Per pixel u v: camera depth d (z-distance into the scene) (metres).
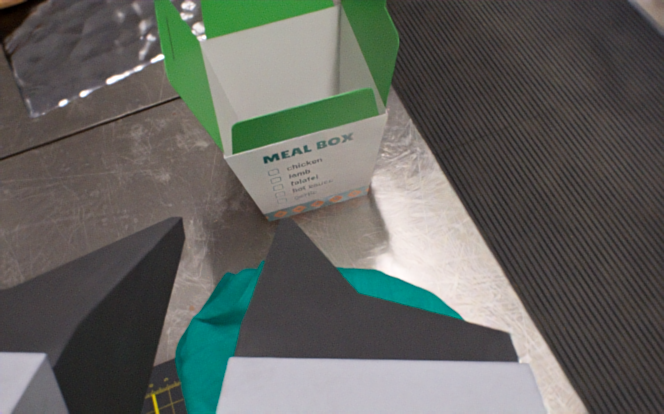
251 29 0.377
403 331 0.079
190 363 0.355
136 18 0.542
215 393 0.354
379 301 0.088
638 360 1.216
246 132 0.306
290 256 0.107
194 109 0.300
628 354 1.222
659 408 1.164
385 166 0.436
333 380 0.068
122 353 0.097
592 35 1.671
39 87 0.509
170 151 0.461
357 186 0.408
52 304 0.087
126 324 0.099
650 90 1.554
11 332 0.079
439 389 0.067
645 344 1.228
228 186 0.439
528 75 1.617
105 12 0.550
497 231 1.392
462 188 1.457
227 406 0.065
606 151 1.473
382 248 0.402
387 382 0.068
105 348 0.090
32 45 0.536
